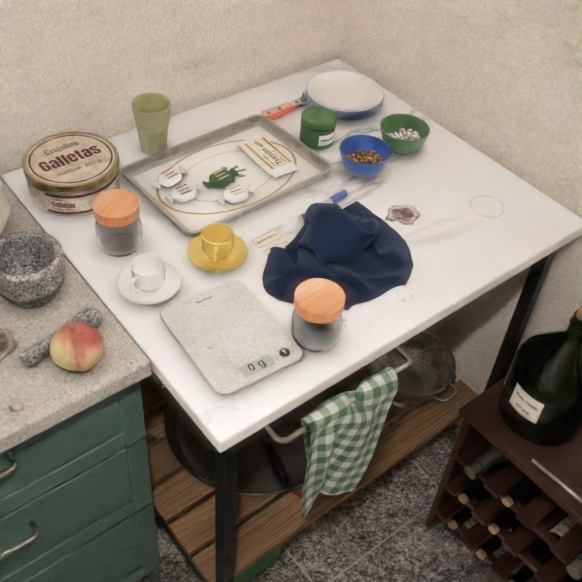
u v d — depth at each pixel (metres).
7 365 1.289
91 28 1.601
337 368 1.327
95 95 1.702
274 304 1.426
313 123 1.737
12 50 1.522
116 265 1.473
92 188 1.534
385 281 1.484
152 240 1.529
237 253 1.506
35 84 1.596
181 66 1.803
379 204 1.654
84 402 1.265
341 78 1.954
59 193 1.524
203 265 1.472
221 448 1.219
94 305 1.397
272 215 1.606
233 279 1.466
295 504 1.867
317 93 1.901
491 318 2.053
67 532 1.547
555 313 1.865
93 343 1.251
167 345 1.341
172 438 1.942
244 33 1.863
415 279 1.496
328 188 1.682
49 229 1.534
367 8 1.964
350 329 1.393
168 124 1.695
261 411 1.254
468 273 1.517
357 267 1.497
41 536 1.498
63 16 1.547
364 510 2.146
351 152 1.745
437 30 1.809
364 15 1.983
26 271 1.413
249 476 1.911
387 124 1.805
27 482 1.371
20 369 1.285
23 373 1.279
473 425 1.753
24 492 1.372
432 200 1.675
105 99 1.725
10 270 1.396
